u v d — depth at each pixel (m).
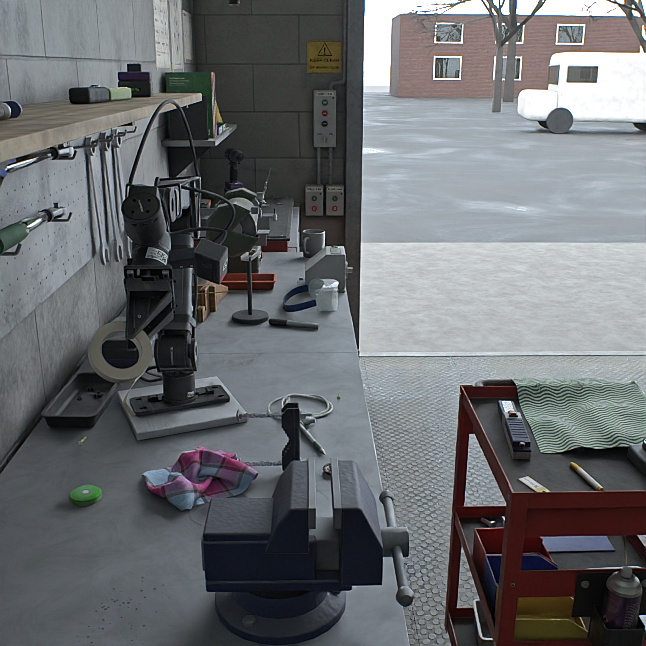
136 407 1.521
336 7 3.708
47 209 1.439
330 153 3.887
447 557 2.617
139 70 1.824
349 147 3.855
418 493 3.014
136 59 2.455
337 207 3.951
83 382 1.686
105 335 1.156
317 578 0.955
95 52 1.975
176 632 0.952
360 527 0.911
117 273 2.208
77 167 1.754
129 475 1.321
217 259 1.236
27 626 0.959
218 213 2.455
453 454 3.320
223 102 3.835
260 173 3.948
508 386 1.880
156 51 2.780
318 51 3.767
